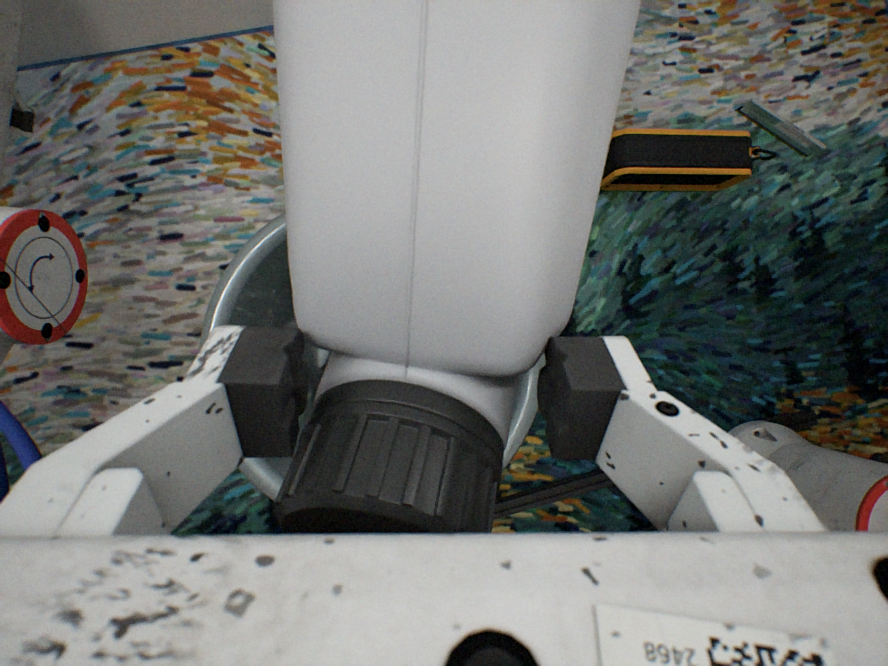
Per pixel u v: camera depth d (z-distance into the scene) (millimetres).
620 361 87
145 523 61
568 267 89
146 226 648
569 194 79
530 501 682
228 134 663
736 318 742
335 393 92
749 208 748
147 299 646
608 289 720
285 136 80
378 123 73
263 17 653
